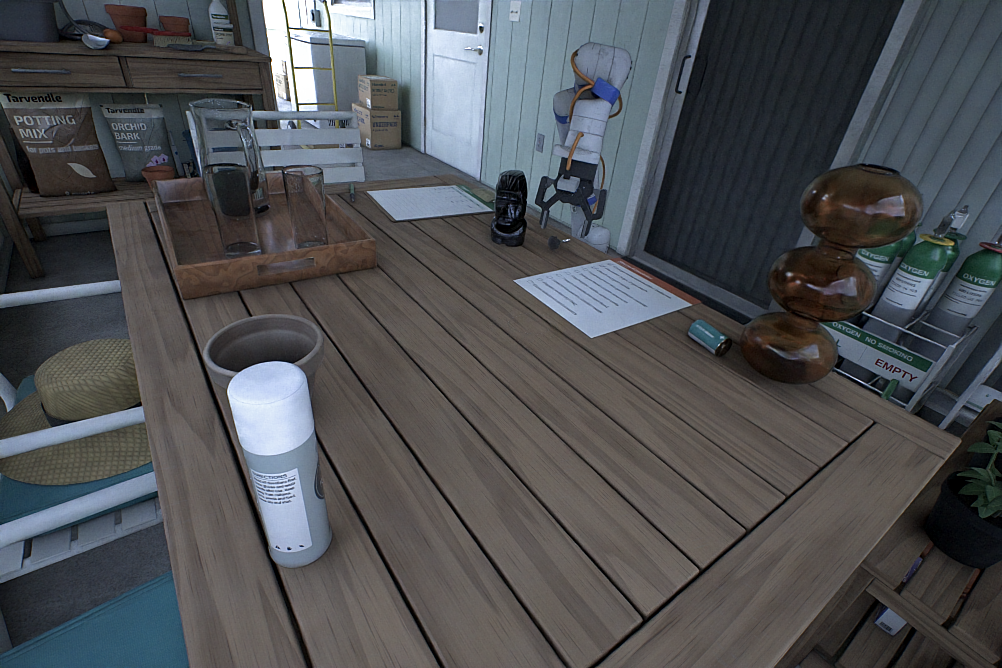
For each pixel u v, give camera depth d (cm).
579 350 73.5
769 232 232.9
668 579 43.7
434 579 41.7
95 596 107.7
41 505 74.0
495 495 49.7
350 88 496.4
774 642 40.0
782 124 216.7
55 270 222.8
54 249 239.4
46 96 206.2
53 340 180.6
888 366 174.1
